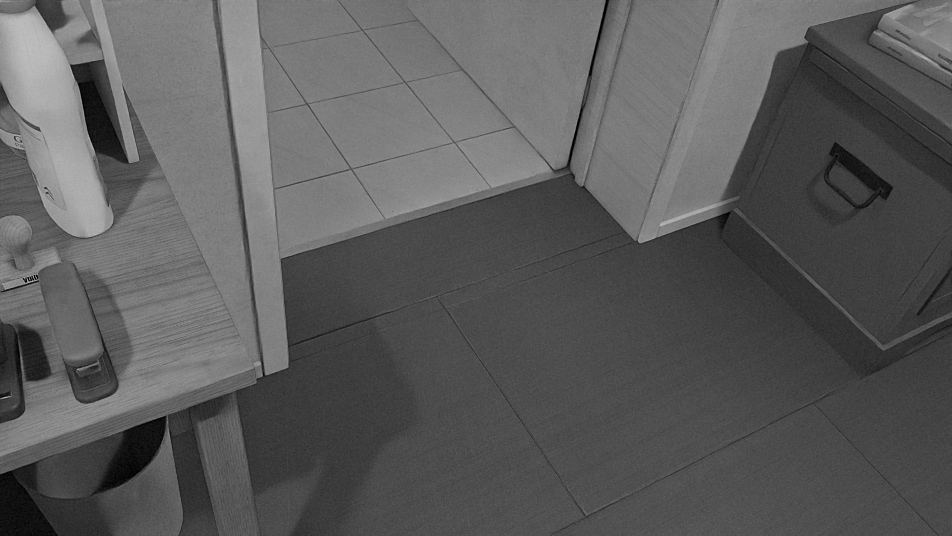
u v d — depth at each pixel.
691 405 1.774
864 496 1.668
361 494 1.548
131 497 1.235
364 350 1.777
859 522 1.626
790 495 1.650
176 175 1.278
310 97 2.366
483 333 1.844
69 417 0.747
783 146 1.897
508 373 1.777
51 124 0.788
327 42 2.569
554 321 1.892
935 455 1.756
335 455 1.597
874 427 1.789
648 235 2.093
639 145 1.976
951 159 1.537
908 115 1.586
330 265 1.933
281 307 1.584
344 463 1.588
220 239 1.410
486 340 1.832
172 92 1.180
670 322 1.931
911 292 1.716
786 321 1.975
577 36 1.986
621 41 1.922
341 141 2.247
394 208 2.090
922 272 1.680
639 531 1.559
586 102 2.111
